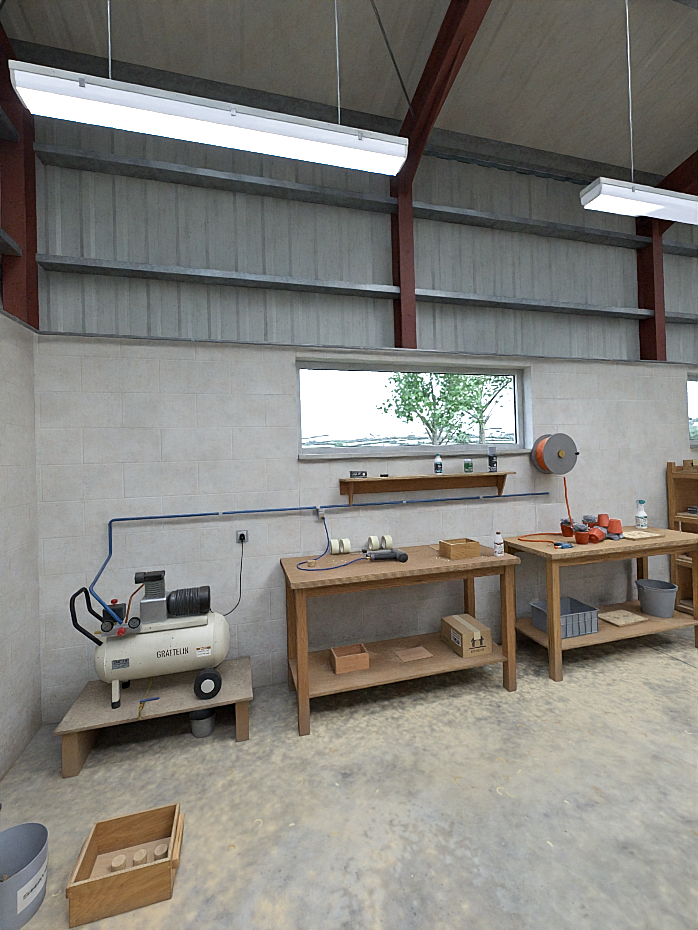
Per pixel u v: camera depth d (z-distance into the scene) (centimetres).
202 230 291.5
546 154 349.1
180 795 189.8
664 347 384.2
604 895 141.9
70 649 248.5
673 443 383.4
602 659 302.4
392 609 305.1
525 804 179.6
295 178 309.1
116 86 150.0
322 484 292.2
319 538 291.0
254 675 277.5
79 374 252.1
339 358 297.1
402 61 273.9
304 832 169.2
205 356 272.2
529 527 338.8
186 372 268.8
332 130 172.1
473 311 350.1
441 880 148.5
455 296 329.2
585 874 149.2
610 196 214.3
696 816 171.4
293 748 218.5
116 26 243.7
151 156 282.1
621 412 367.1
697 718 233.4
